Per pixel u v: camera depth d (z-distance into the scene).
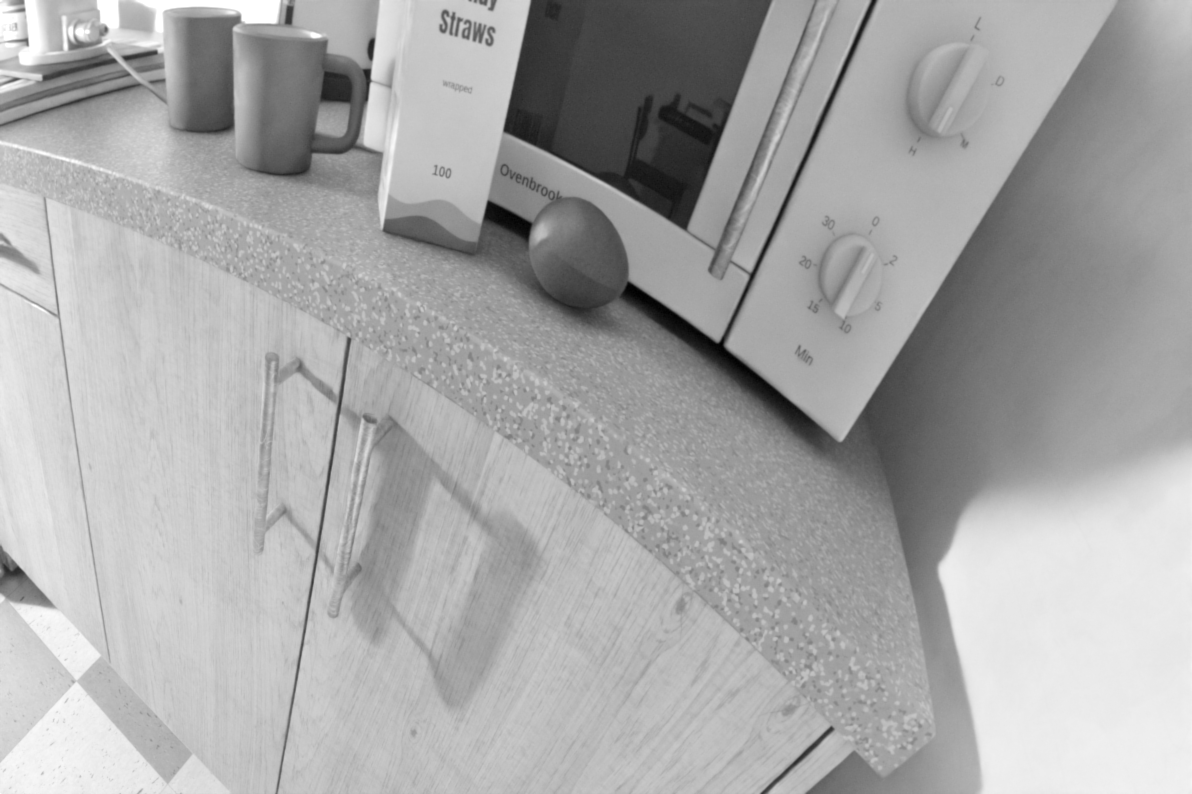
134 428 0.672
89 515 0.874
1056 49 0.109
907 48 0.157
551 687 0.430
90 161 0.440
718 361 0.341
